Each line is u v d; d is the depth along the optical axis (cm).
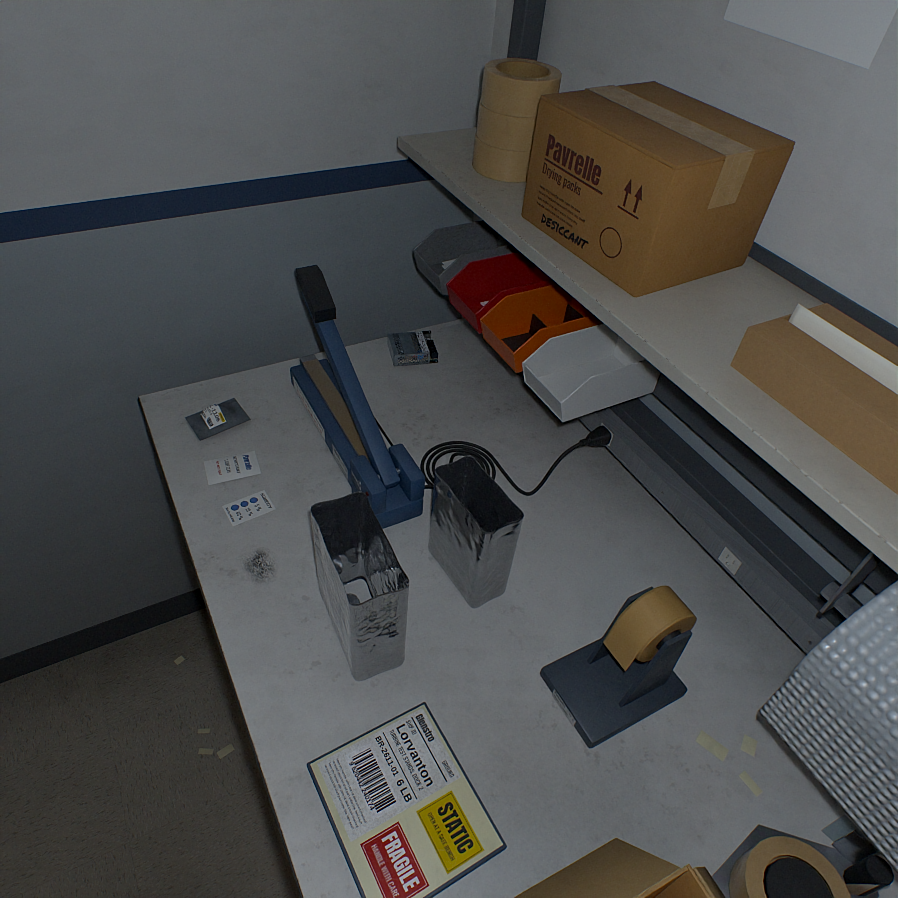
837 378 63.4
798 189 82.9
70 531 157.2
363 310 155.7
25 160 105.1
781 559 94.8
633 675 92.8
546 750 87.2
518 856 78.2
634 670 93.4
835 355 66.2
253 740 85.4
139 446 150.8
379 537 110.0
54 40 97.2
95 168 110.4
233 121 115.8
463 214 151.4
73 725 172.5
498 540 111.3
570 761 86.4
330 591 102.0
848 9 71.9
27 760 165.7
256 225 130.0
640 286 79.7
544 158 86.5
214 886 149.7
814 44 76.0
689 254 80.7
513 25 113.9
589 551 111.1
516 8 111.9
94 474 149.9
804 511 87.0
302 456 122.0
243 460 118.8
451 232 126.1
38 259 115.4
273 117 118.5
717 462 108.1
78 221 114.5
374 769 82.7
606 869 68.0
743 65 84.5
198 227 124.9
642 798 83.8
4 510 144.9
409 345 143.7
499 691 92.5
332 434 119.2
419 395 136.7
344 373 111.5
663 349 73.6
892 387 62.5
